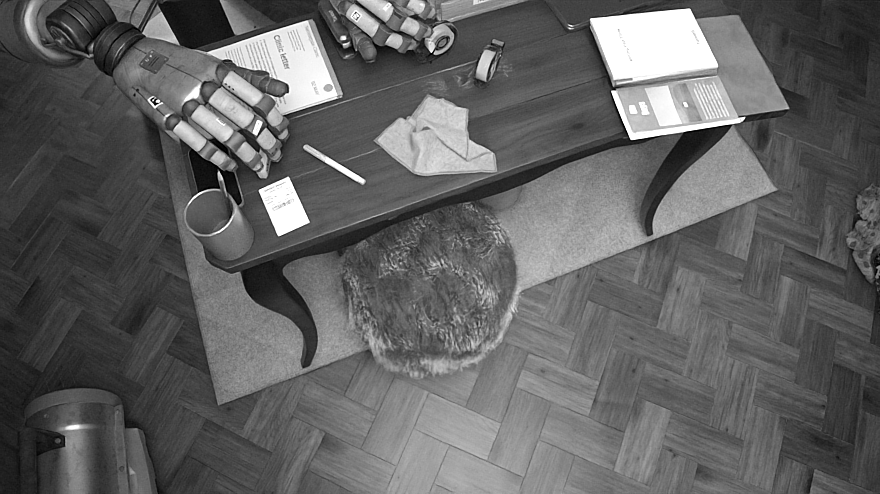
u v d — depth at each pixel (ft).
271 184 3.198
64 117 6.711
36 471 3.818
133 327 5.652
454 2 3.540
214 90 2.721
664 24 3.479
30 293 5.791
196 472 5.102
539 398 5.390
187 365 5.502
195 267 5.894
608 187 6.281
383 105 3.419
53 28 2.684
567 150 3.299
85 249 5.998
